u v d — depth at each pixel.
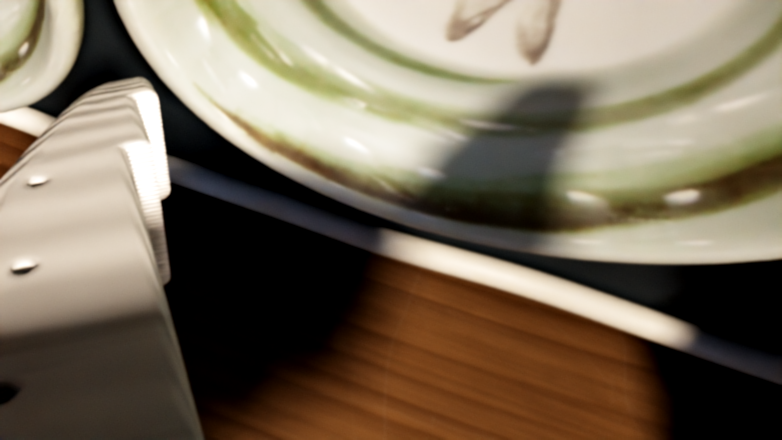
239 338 0.170
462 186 0.122
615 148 0.111
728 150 0.101
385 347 0.168
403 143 0.124
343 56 0.120
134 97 0.073
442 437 0.158
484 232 0.119
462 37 0.110
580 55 0.105
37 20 0.133
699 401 0.161
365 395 0.163
